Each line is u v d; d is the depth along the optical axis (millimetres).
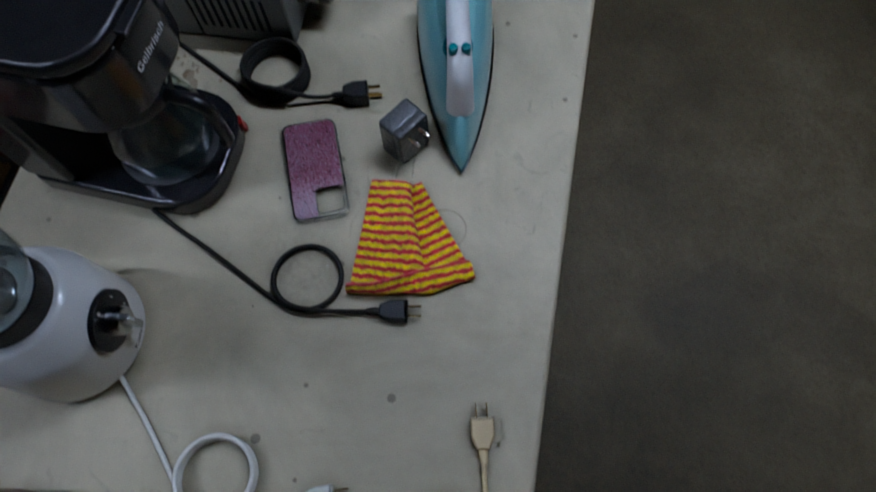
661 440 1453
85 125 648
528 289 812
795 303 1567
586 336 1541
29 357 647
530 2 978
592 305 1569
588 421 1470
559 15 968
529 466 735
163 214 855
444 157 882
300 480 732
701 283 1587
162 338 793
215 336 794
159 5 653
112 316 700
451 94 804
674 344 1533
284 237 841
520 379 771
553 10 972
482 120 895
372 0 982
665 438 1455
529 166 876
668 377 1504
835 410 1473
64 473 737
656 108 1772
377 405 761
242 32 930
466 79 786
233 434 751
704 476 1425
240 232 844
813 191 1676
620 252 1619
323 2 917
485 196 860
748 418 1469
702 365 1514
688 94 1787
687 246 1623
